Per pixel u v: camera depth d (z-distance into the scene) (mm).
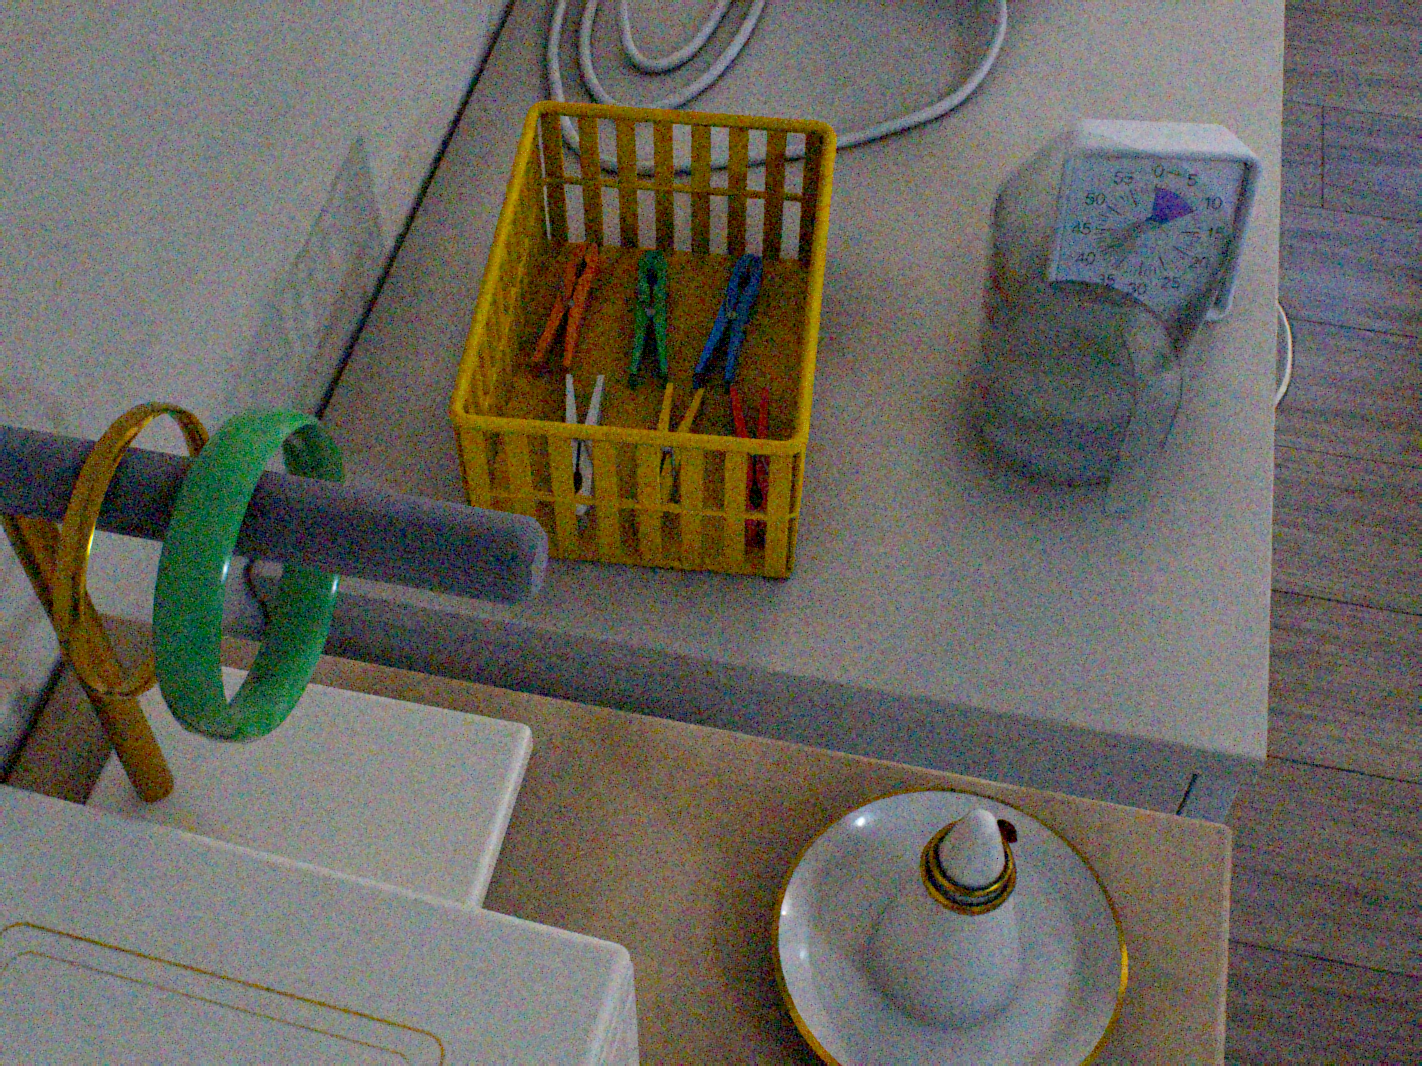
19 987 349
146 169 547
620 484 697
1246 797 1603
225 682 521
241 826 492
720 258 776
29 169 481
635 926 487
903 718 654
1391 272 2020
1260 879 1553
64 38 487
